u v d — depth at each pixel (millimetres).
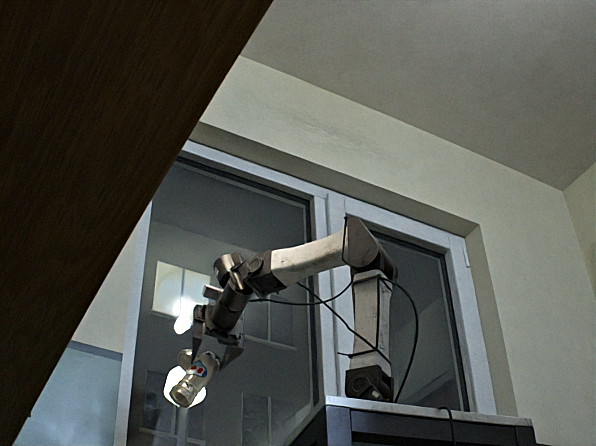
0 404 840
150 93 487
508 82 2640
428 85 2651
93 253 617
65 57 461
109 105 494
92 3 431
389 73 2607
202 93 489
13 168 537
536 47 2517
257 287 1592
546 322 2517
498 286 2497
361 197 2529
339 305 2179
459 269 2547
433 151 2773
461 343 2379
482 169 2872
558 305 2610
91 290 659
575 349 2513
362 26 2452
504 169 2957
